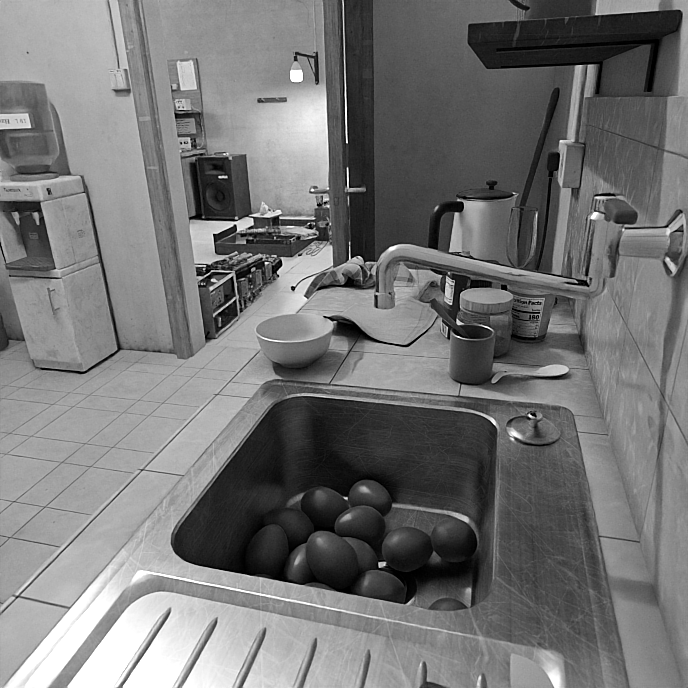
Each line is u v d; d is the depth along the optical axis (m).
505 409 0.835
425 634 0.490
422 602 0.742
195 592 0.543
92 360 3.155
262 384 0.935
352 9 2.343
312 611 0.516
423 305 1.214
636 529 0.598
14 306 3.518
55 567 0.578
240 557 0.776
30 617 0.521
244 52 6.780
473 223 1.257
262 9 6.544
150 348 3.370
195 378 3.024
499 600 0.518
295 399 0.903
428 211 2.641
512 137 2.429
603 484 0.672
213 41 6.824
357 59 2.412
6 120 2.642
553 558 0.563
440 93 2.436
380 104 2.516
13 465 2.327
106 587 0.547
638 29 0.615
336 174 1.667
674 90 0.610
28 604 0.535
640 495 0.592
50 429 2.583
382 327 1.152
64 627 0.504
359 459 0.915
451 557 0.772
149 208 3.013
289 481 0.933
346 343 1.093
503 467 0.704
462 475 0.874
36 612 0.526
